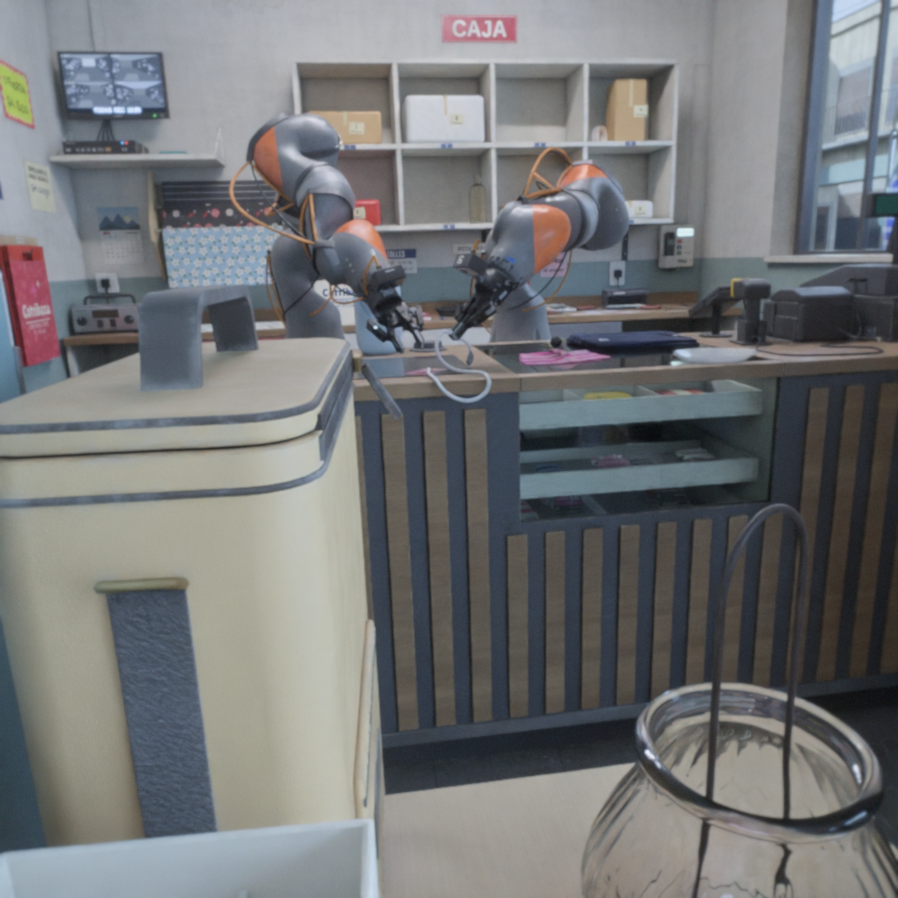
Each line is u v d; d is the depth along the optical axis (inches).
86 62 117.49
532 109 132.54
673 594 66.21
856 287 76.09
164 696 10.04
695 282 144.98
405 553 61.16
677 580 65.92
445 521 61.01
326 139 73.25
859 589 68.66
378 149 121.48
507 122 132.44
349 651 13.22
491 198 126.15
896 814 60.54
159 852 8.77
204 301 11.69
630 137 128.07
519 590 63.51
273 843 8.89
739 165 128.33
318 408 10.25
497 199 135.38
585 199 69.64
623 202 75.55
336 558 11.69
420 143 121.96
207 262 125.82
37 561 9.52
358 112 119.56
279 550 9.83
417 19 126.61
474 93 130.48
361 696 15.00
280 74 125.53
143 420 9.19
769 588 67.17
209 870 8.90
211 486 9.46
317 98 126.96
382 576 61.69
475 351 75.51
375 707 17.15
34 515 9.37
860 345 70.53
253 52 124.14
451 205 134.44
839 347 69.33
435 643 63.54
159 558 9.64
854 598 69.17
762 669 69.18
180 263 125.23
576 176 72.96
